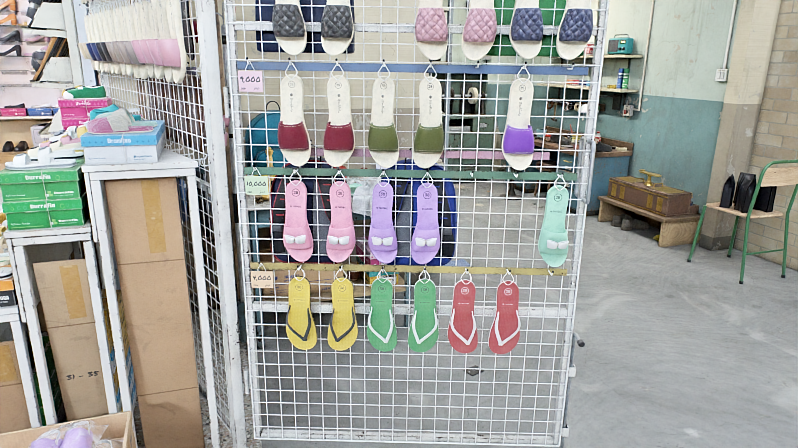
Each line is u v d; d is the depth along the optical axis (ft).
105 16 7.581
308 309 5.960
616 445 7.204
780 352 9.608
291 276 9.500
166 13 5.715
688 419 7.755
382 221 5.689
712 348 9.707
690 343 9.869
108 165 5.361
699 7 15.010
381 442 7.191
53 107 21.158
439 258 5.979
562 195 5.573
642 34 17.011
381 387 8.397
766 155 13.956
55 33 9.212
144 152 5.476
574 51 5.187
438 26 5.010
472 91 21.898
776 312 11.165
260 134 9.190
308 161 5.866
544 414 7.815
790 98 13.274
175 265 6.004
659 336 10.105
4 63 20.606
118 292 7.508
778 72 13.501
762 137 14.020
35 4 9.444
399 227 5.919
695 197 15.619
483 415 7.772
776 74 13.552
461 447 7.121
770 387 8.558
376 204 5.633
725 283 12.607
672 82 16.069
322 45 5.208
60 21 9.197
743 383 8.654
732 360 9.323
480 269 5.929
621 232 16.289
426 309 5.955
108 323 6.487
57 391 6.810
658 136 16.724
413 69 5.369
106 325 6.426
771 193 12.717
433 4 5.093
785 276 12.985
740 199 12.732
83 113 7.668
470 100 22.123
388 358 9.216
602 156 17.443
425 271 5.784
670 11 15.938
